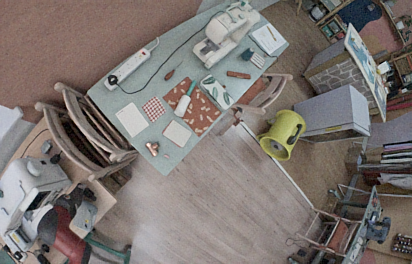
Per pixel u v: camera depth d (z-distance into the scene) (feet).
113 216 4.230
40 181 1.333
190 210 4.927
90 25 1.680
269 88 3.795
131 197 4.488
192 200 4.994
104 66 2.701
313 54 8.037
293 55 7.382
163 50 2.860
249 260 5.211
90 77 2.586
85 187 2.055
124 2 1.806
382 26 5.828
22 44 1.000
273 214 5.755
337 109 4.507
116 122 2.466
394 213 4.117
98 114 2.565
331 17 8.172
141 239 4.349
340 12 7.530
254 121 6.036
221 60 3.178
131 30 2.485
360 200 6.289
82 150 2.904
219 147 5.497
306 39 8.104
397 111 6.990
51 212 1.197
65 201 1.394
